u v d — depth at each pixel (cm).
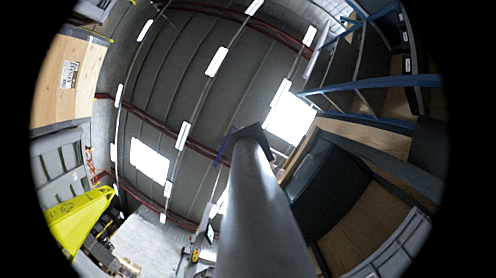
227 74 471.0
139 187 632.5
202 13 379.4
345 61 74.8
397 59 30.0
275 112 494.2
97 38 26.4
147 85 470.6
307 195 44.8
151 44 402.0
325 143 43.8
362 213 41.6
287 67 459.4
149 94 466.6
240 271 6.8
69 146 34.7
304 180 46.3
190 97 494.0
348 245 36.4
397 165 12.2
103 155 477.0
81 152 50.3
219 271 7.7
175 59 444.7
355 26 44.2
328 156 40.2
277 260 7.3
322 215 49.5
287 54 442.8
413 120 22.8
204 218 199.6
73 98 29.5
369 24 31.1
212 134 536.4
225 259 8.9
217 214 665.2
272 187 20.6
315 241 58.3
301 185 46.4
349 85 50.5
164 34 401.1
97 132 390.0
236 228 12.6
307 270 6.0
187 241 585.9
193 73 466.6
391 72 39.6
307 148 54.0
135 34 339.8
